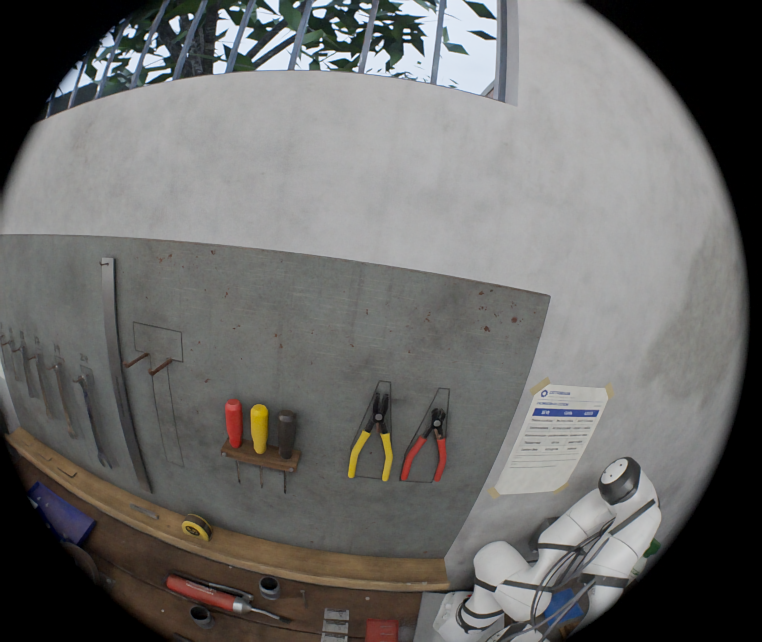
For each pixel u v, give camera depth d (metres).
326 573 0.638
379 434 0.596
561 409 0.611
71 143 0.472
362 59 0.502
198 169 0.502
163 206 0.520
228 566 0.789
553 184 0.493
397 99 0.467
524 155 0.483
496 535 0.727
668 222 0.491
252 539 0.696
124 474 0.678
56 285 0.535
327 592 0.775
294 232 0.532
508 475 0.660
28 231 0.528
